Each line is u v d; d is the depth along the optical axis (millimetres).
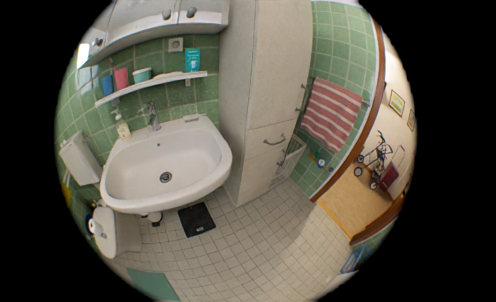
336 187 1053
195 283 279
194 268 419
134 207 184
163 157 505
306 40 310
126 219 450
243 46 310
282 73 360
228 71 451
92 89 190
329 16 271
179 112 569
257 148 531
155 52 336
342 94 459
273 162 716
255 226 810
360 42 194
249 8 203
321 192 840
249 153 521
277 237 699
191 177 452
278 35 261
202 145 556
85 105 183
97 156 342
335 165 702
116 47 160
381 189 562
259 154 569
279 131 549
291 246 595
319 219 762
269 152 612
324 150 797
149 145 449
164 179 422
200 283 290
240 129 486
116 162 317
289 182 1217
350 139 552
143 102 432
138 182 372
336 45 401
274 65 326
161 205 227
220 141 450
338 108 524
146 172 429
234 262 516
